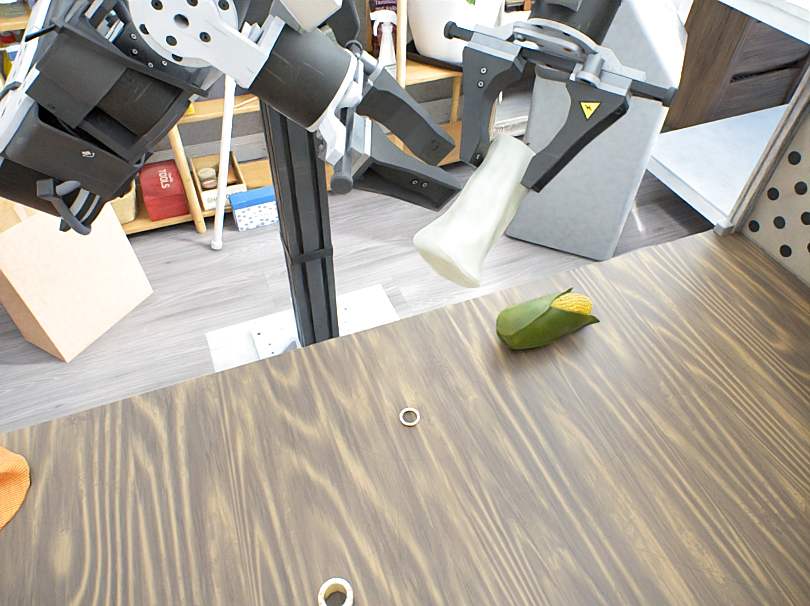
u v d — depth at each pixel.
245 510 0.617
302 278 0.880
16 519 0.606
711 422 0.708
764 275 0.890
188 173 1.896
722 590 0.577
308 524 0.609
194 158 2.148
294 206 0.785
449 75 2.065
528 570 0.583
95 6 0.341
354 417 0.698
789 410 0.724
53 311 1.576
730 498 0.642
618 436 0.691
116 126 0.407
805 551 0.606
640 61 1.537
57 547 0.587
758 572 0.590
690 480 0.655
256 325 1.161
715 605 0.568
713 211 1.884
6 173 0.428
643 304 0.841
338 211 2.174
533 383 0.740
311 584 0.569
